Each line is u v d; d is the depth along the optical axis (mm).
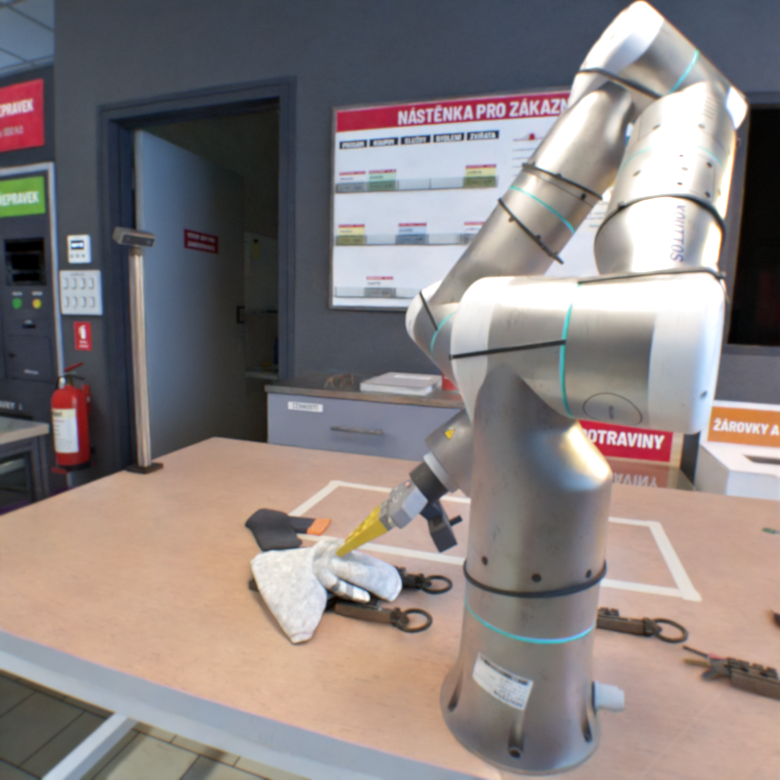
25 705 1410
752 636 603
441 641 592
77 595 652
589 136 563
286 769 484
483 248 617
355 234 1835
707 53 1440
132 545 800
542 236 596
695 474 1606
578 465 401
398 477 1186
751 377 1528
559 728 422
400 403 1494
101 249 2211
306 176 1878
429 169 1726
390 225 1794
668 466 1620
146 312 2358
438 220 1741
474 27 1628
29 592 651
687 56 522
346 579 654
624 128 567
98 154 2148
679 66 522
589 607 421
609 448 1667
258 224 3675
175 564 748
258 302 3738
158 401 2478
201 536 845
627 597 693
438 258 1760
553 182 579
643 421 365
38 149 2258
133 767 1238
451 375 609
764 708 483
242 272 3116
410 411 1479
